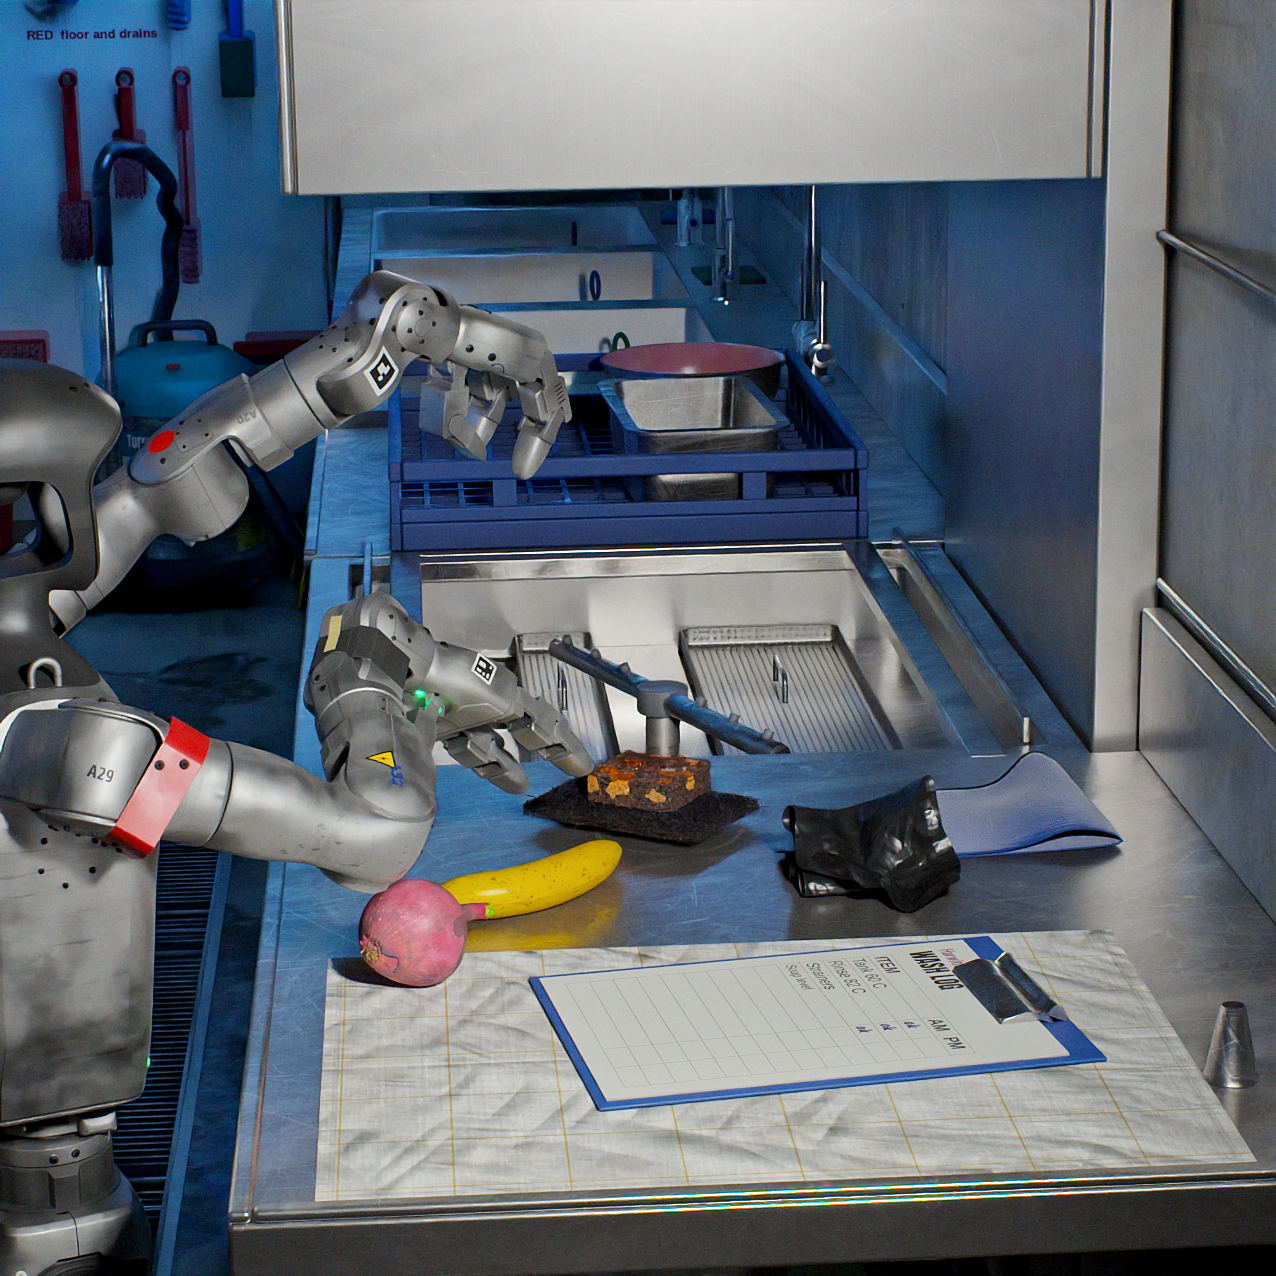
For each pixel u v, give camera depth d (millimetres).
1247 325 2348
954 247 3258
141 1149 4125
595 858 2313
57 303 7048
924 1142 1888
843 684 3219
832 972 2145
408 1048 2039
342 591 3218
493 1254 1808
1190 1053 2017
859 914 2273
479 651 3357
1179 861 2375
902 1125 1912
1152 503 2621
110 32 6912
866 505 3398
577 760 2308
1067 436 2726
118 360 6778
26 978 2032
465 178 2498
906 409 3830
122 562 2228
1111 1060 2005
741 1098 1954
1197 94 2474
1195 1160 1858
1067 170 2530
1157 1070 1988
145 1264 2160
